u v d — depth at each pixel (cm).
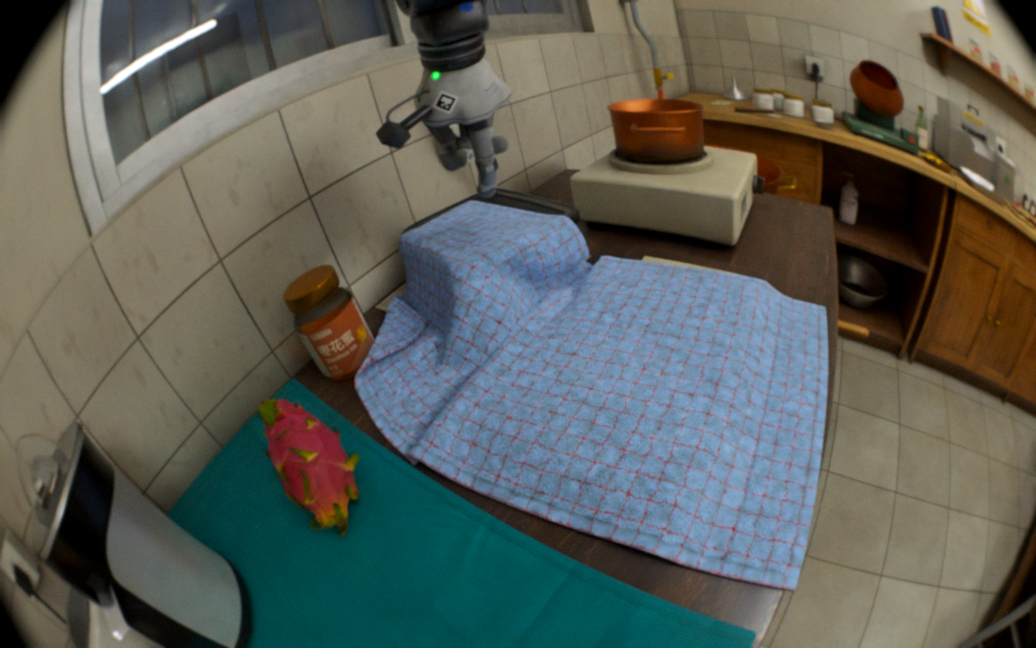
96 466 14.1
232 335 42.5
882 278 130.4
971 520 58.0
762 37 110.9
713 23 119.6
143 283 29.6
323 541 31.4
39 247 13.1
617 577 25.8
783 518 25.0
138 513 17.2
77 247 19.4
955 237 73.5
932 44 46.1
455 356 44.6
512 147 75.5
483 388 39.1
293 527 32.8
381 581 28.0
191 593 18.6
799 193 113.9
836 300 41.4
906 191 108.4
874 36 71.0
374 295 60.6
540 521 30.5
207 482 38.7
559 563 27.4
